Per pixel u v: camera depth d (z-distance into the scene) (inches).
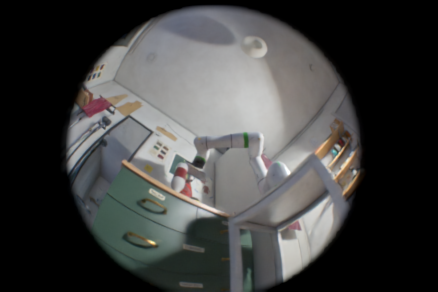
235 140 36.67
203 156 41.38
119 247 8.61
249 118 77.28
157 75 61.28
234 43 50.81
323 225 33.41
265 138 84.88
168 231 16.06
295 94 65.49
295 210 19.56
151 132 55.15
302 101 67.47
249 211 17.18
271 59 54.52
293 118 75.25
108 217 10.61
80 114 26.77
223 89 67.65
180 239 16.26
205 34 47.40
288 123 77.64
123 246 9.22
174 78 63.33
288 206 18.23
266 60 55.41
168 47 51.15
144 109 64.19
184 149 65.94
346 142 36.69
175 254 13.59
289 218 21.53
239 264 12.31
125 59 50.27
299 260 21.13
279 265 14.95
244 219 17.42
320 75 52.51
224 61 57.97
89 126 29.98
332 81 51.41
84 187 18.67
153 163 46.05
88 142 27.22
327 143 48.77
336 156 41.22
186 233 17.80
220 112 75.64
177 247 14.80
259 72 60.46
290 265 17.77
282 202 17.24
